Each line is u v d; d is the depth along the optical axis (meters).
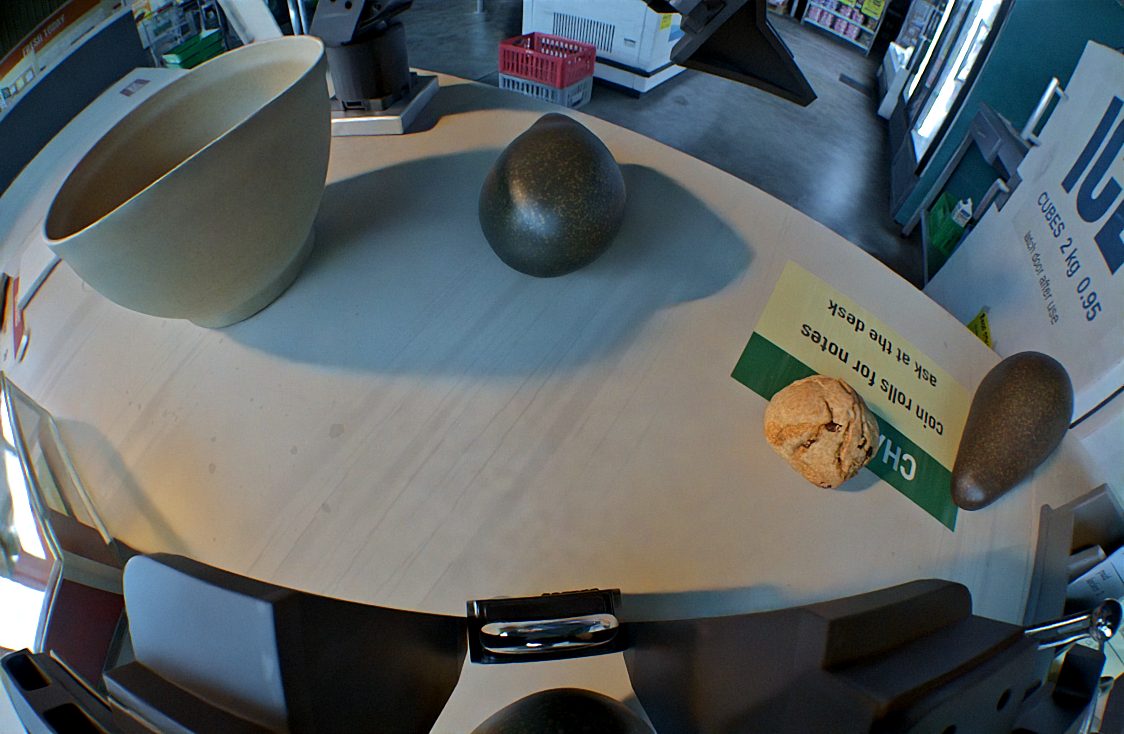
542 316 0.200
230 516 0.140
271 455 0.155
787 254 0.240
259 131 0.110
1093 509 0.119
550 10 1.916
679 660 0.070
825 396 0.152
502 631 0.071
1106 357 0.276
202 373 0.170
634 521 0.158
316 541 0.142
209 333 0.181
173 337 0.178
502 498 0.158
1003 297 0.608
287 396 0.169
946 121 1.296
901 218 1.814
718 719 0.053
